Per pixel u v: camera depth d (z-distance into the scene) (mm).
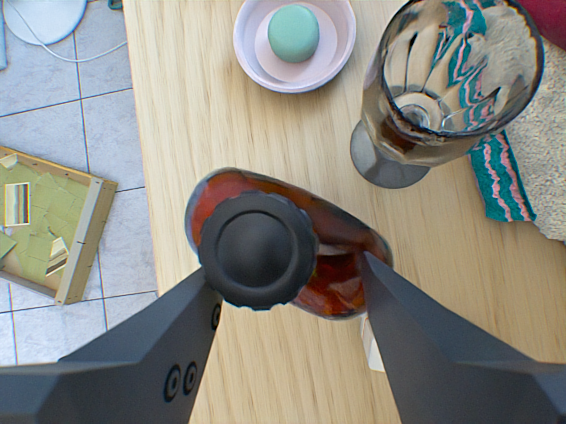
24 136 1218
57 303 1079
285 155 311
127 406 66
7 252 1193
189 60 327
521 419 51
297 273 92
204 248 95
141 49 333
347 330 296
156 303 91
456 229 290
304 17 283
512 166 257
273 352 302
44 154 1205
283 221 93
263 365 302
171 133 325
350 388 293
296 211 94
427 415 80
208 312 106
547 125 231
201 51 326
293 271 92
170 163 323
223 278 94
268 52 310
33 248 1174
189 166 321
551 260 280
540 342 278
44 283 1170
